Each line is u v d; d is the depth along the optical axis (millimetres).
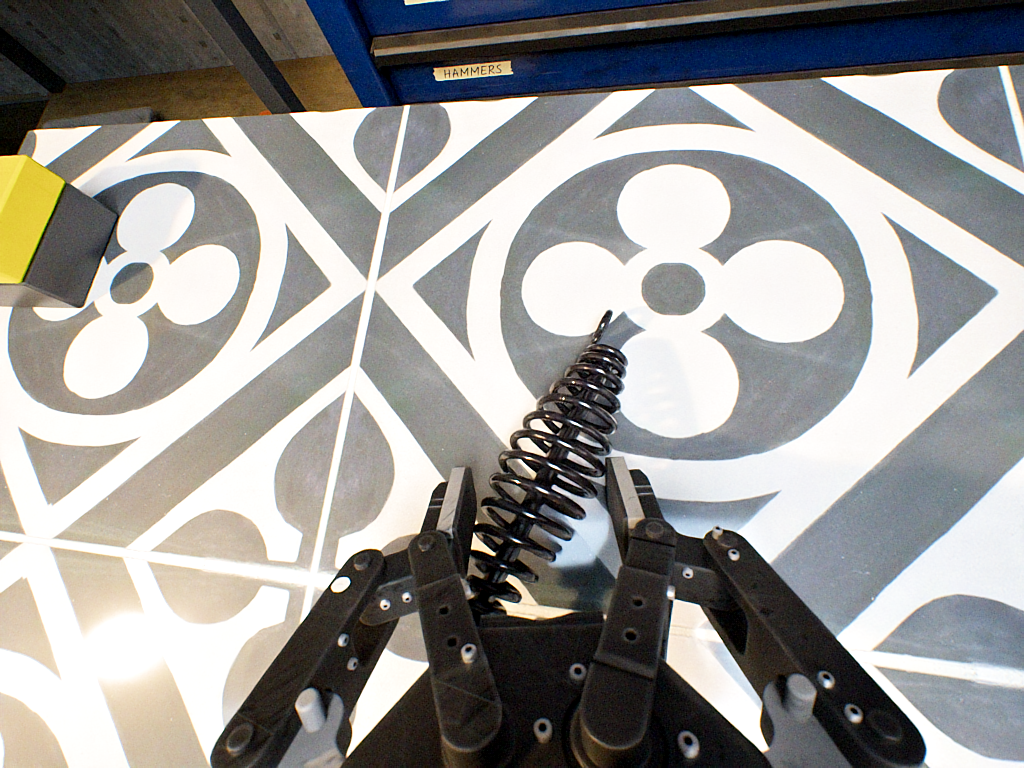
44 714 211
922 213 214
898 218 215
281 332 252
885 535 179
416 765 87
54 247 264
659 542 130
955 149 220
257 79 733
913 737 82
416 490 214
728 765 82
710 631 179
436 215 259
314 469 225
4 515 246
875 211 218
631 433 206
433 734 92
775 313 211
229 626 209
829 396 197
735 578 116
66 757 204
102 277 286
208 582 217
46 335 279
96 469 246
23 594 231
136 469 242
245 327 257
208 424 243
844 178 225
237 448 236
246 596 212
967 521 176
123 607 220
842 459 189
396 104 717
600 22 570
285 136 297
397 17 599
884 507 181
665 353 214
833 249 216
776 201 228
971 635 165
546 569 195
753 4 539
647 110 256
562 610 189
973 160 217
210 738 197
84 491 243
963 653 164
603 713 84
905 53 593
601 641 99
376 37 629
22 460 255
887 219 216
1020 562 169
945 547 174
